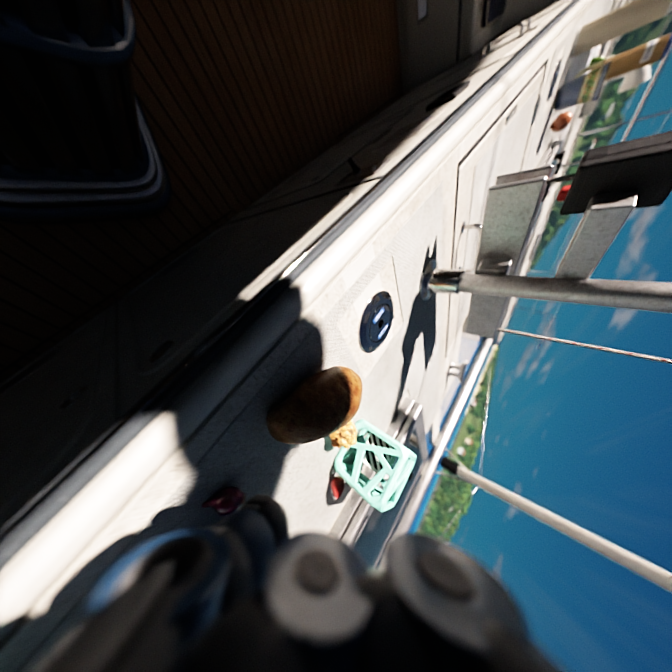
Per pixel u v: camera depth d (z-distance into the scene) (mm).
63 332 677
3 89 290
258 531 66
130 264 739
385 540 720
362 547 743
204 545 53
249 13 768
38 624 112
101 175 494
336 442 261
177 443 138
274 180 1014
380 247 238
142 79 638
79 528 113
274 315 167
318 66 999
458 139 299
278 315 167
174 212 782
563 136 985
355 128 1266
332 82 1072
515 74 390
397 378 414
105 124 376
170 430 133
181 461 143
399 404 478
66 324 677
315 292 186
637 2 597
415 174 250
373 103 1302
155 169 571
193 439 144
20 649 110
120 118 367
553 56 549
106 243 684
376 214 219
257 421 180
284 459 225
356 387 197
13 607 103
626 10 609
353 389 194
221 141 820
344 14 1015
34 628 111
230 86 790
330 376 191
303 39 920
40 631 114
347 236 205
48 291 630
